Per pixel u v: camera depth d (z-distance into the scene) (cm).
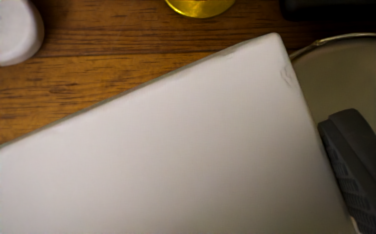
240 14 41.5
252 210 16.7
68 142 16.1
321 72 34.3
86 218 16.2
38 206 16.1
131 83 41.0
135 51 41.1
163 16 41.3
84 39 41.0
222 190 16.6
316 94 34.2
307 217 16.8
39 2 41.0
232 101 16.5
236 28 41.4
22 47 37.6
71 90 40.8
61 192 16.1
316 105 34.2
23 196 16.0
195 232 16.5
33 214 16.1
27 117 40.7
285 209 16.8
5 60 38.0
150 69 41.1
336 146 15.8
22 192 16.0
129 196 16.3
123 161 16.3
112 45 41.1
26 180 16.0
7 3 38.1
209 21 41.4
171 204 16.4
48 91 40.8
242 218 16.7
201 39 41.3
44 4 41.0
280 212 16.8
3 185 16.0
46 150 16.0
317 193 16.9
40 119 40.7
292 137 16.7
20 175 16.0
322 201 16.9
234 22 41.4
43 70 40.8
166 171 16.4
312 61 34.3
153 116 16.3
